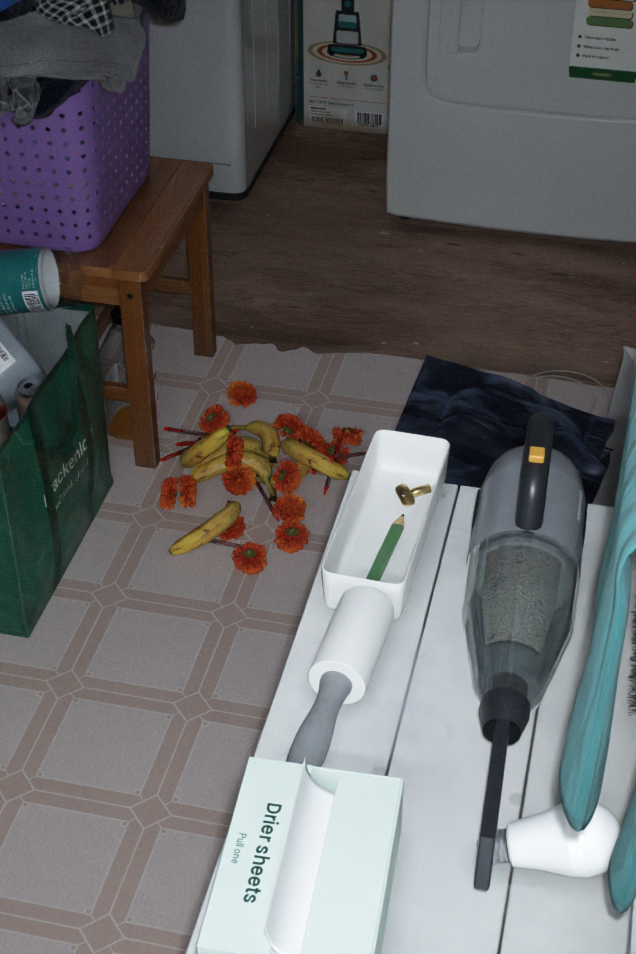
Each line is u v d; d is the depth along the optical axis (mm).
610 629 811
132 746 2395
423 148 3578
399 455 1567
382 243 3655
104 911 2152
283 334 3338
